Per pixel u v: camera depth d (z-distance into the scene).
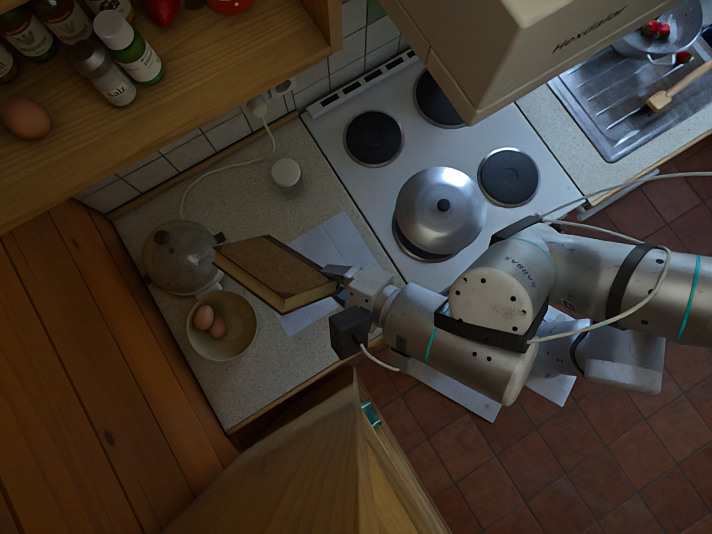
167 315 1.081
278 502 0.368
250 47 0.568
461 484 1.854
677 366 1.944
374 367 1.939
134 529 0.575
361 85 1.168
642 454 1.878
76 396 0.616
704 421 1.905
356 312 0.624
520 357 0.546
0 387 0.503
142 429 0.723
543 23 0.292
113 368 0.745
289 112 1.171
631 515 1.838
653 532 1.827
